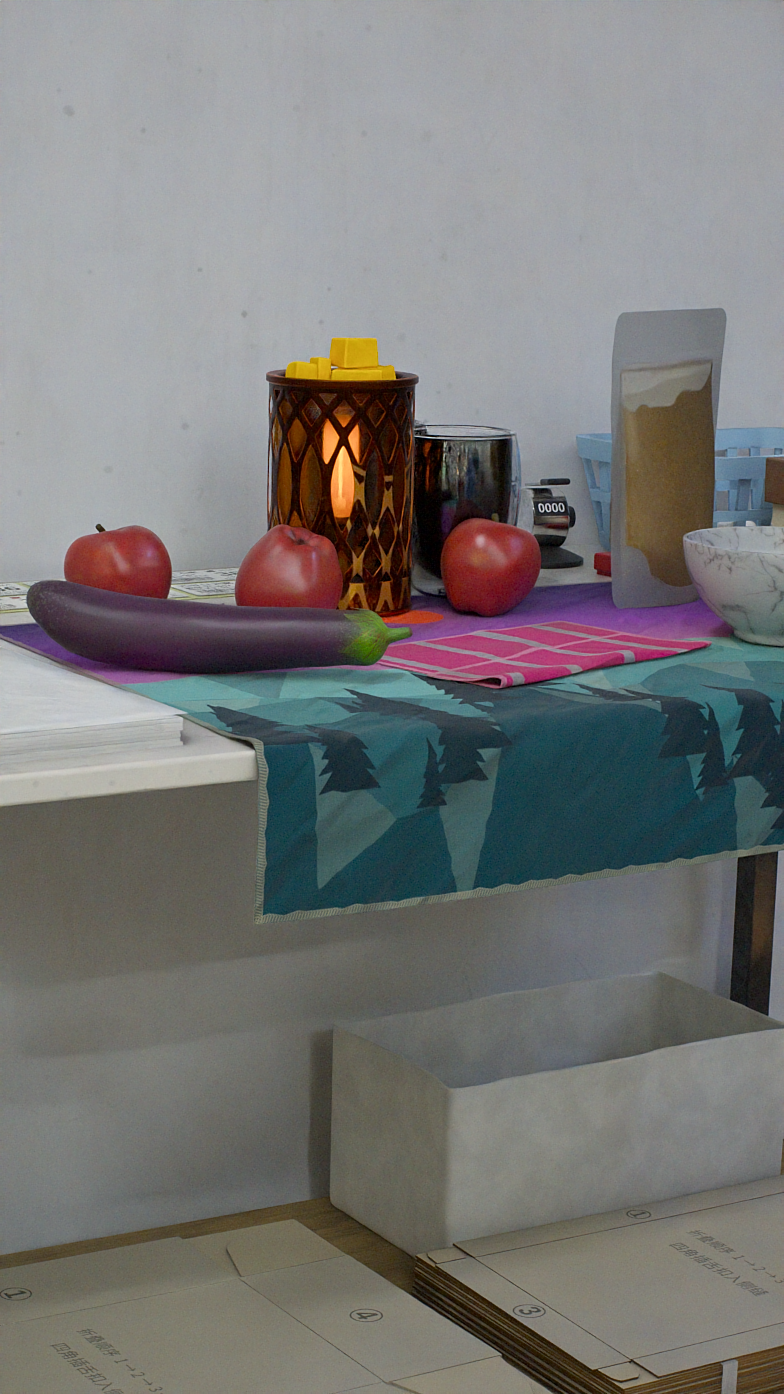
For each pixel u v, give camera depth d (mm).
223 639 1602
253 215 2020
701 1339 1819
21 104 1913
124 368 1992
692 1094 2089
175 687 1585
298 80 2018
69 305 1961
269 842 1434
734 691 1592
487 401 2152
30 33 1906
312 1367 1767
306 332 2061
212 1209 2162
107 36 1935
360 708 1537
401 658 1682
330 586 1747
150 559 1758
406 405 1818
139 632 1606
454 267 2114
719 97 2209
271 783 1429
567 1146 2031
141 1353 1781
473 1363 1778
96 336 1976
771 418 2294
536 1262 1948
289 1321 1839
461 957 2237
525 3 2102
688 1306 1873
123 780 1393
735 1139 2110
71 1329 1815
